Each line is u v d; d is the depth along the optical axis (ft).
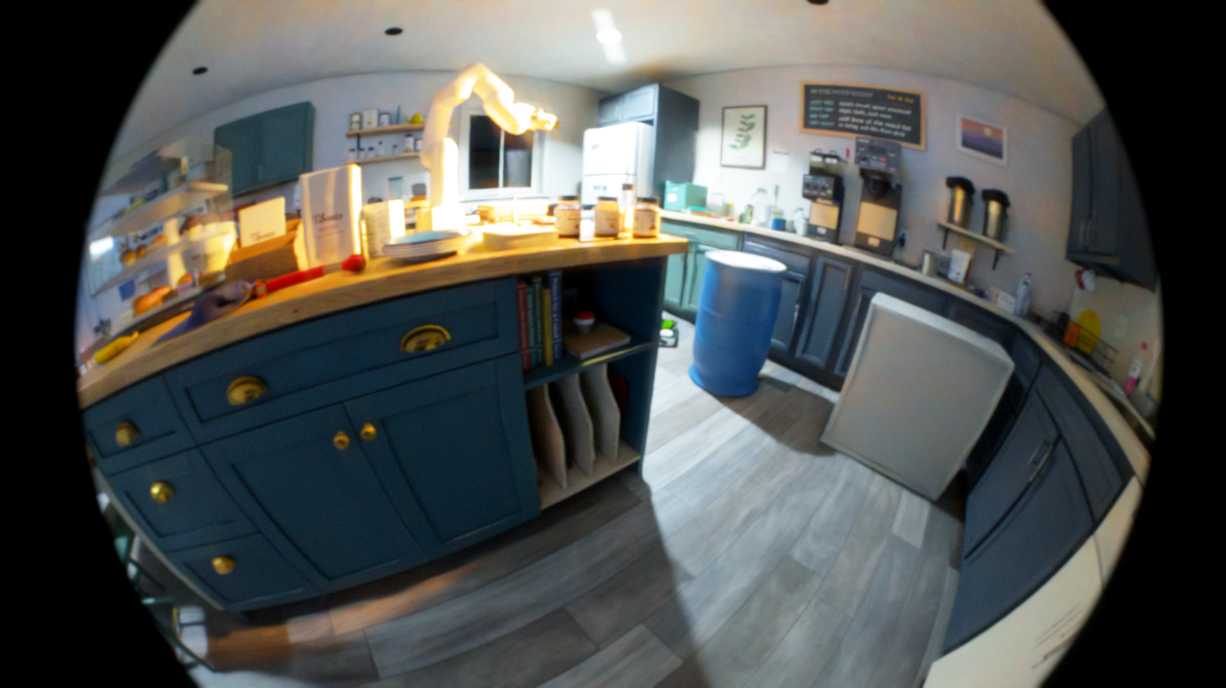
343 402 1.594
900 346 3.562
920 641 1.415
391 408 1.805
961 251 4.280
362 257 1.568
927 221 4.951
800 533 3.221
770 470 4.267
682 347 7.864
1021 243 3.061
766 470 4.272
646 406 3.722
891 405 3.793
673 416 5.433
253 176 4.094
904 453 3.668
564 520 3.468
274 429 1.237
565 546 3.143
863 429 4.213
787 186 7.605
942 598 1.755
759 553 3.039
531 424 3.703
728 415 5.491
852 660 1.579
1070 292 2.092
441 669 1.599
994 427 2.680
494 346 2.180
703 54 6.680
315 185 1.424
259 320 1.024
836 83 5.320
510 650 1.957
